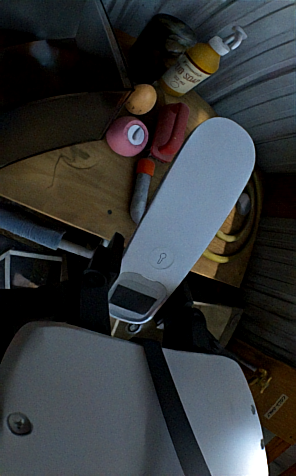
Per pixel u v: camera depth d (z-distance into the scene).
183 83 0.280
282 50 0.141
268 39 0.135
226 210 0.076
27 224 0.275
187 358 0.051
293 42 0.102
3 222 0.245
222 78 0.322
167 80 0.287
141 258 0.088
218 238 0.469
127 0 0.128
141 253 0.087
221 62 0.269
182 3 0.122
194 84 0.282
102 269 0.084
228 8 0.100
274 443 0.201
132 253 0.087
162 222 0.080
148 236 0.083
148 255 0.087
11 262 0.876
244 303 0.705
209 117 0.404
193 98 0.369
